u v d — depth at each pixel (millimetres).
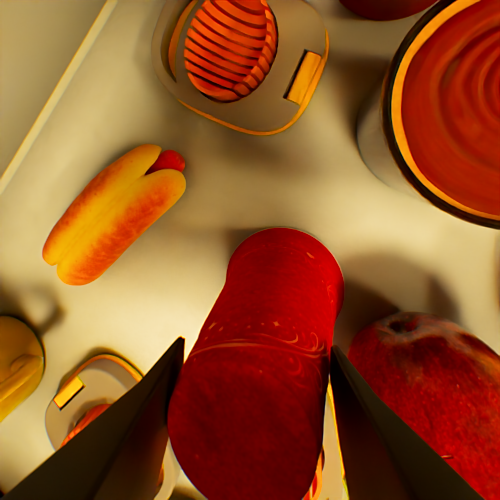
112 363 223
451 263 173
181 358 112
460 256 172
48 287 240
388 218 180
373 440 77
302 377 91
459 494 63
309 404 88
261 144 194
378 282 183
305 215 191
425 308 178
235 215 201
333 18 180
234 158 199
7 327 234
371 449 78
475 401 113
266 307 114
